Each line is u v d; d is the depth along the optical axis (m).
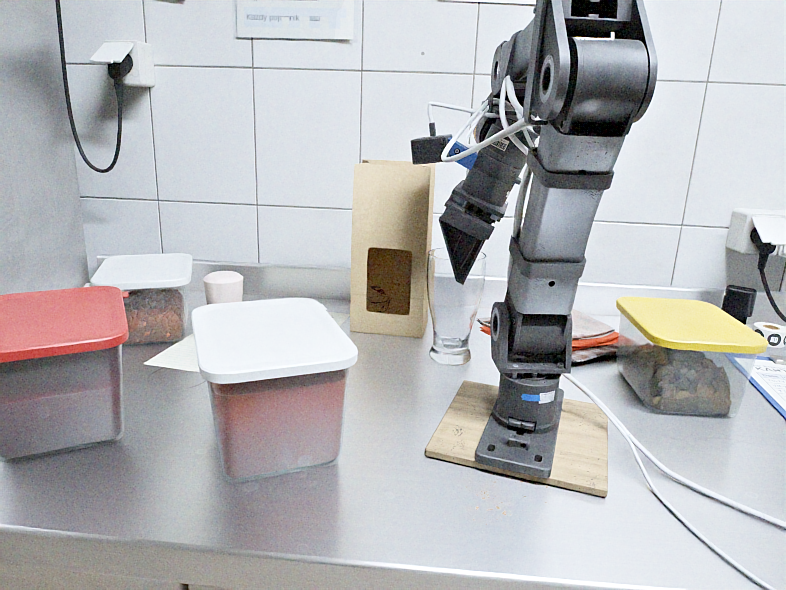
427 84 1.011
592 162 0.484
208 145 1.076
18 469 0.546
